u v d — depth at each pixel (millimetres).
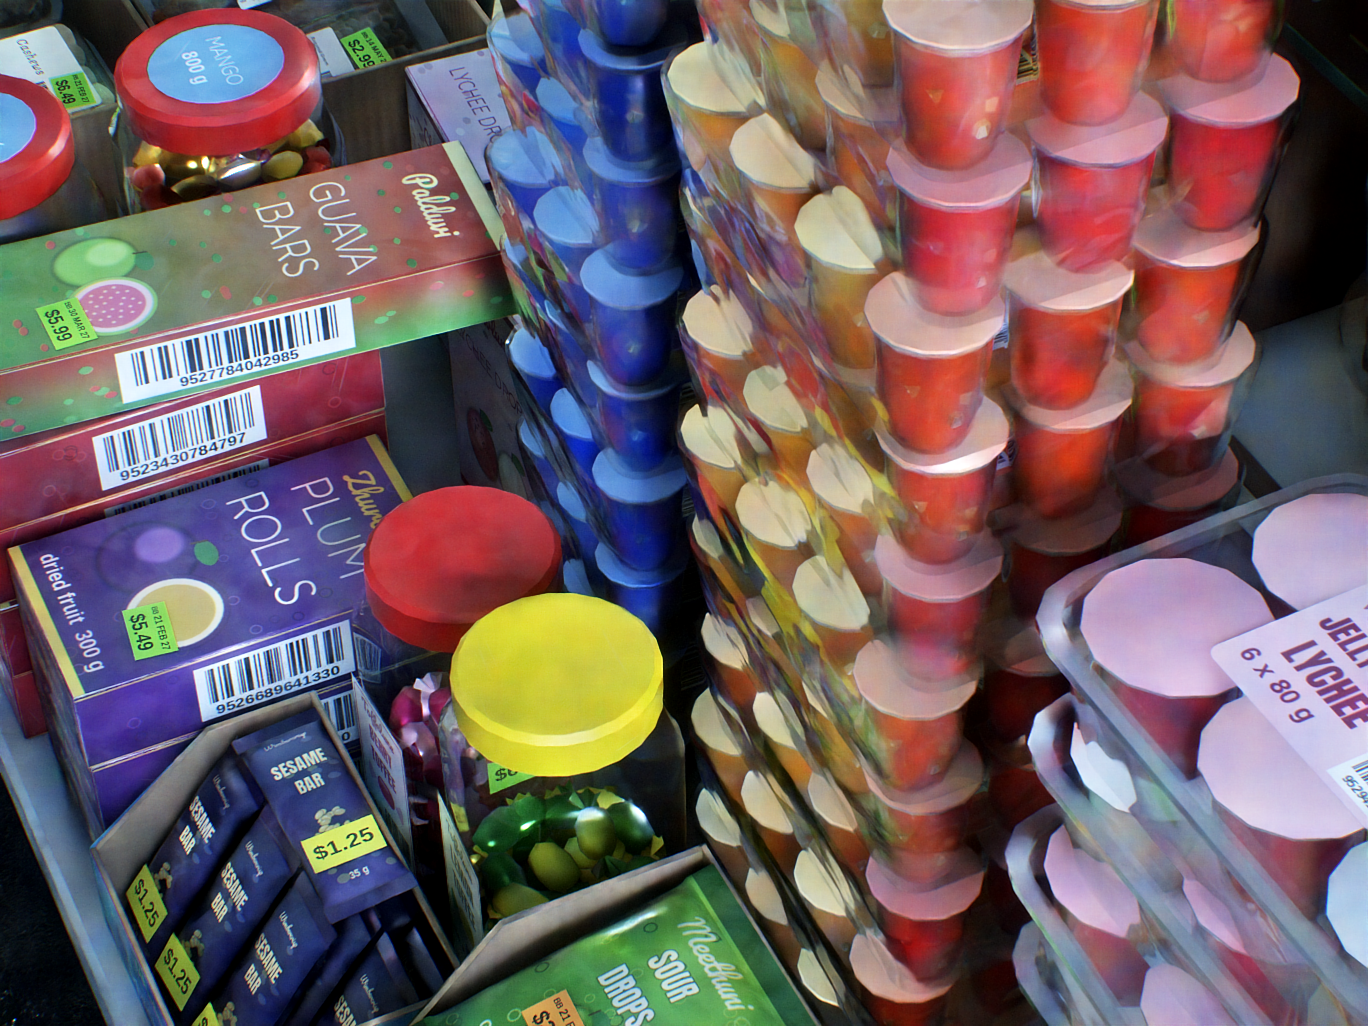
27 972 1777
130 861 1385
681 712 1422
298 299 1384
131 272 1399
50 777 1470
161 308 1380
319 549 1387
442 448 1637
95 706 1329
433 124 1569
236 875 1324
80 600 1366
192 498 1413
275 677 1366
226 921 1322
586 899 1221
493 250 1407
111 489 1411
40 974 1776
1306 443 1177
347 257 1405
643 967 1182
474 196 1437
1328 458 1171
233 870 1326
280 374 1413
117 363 1370
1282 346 1219
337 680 1385
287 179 1448
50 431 1381
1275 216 1190
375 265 1400
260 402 1418
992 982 1200
